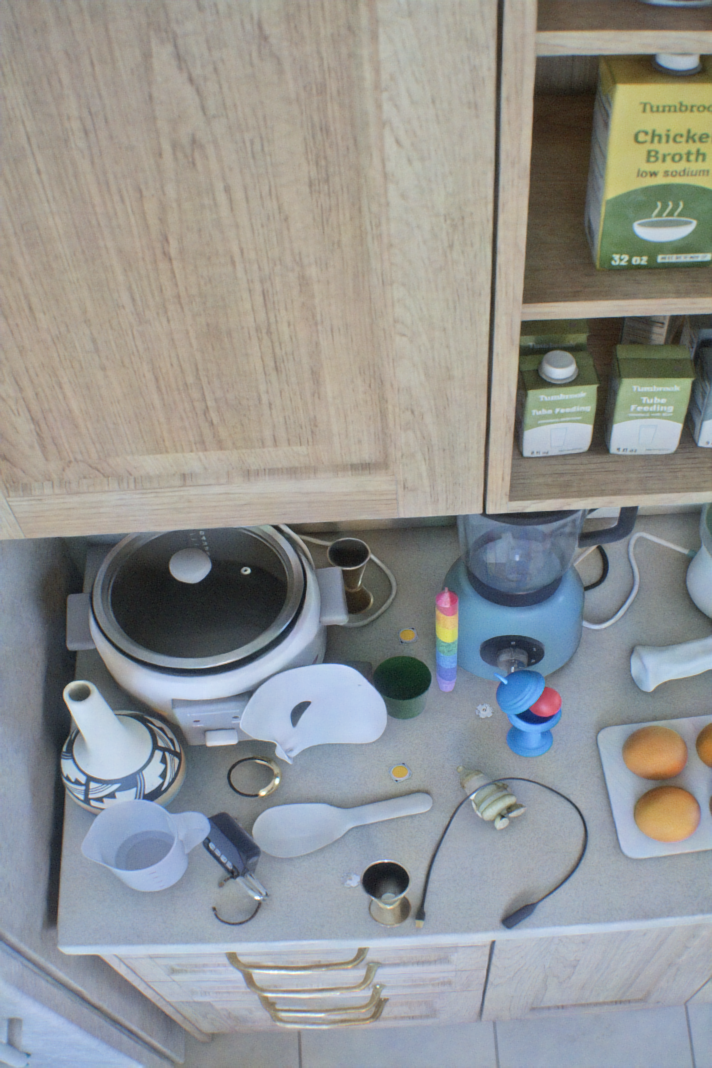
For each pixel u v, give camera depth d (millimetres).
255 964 1555
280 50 676
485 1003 1850
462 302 867
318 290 853
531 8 655
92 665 1541
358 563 1528
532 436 1087
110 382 925
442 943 1478
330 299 863
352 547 1510
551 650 1448
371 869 1255
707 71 766
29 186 753
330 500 1072
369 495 1068
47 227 785
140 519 1084
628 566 1601
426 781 1431
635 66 770
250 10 650
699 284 895
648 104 770
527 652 1429
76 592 1655
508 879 1354
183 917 1339
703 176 826
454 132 734
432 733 1468
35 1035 1433
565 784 1421
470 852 1375
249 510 1080
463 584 1421
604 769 1421
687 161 813
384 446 1018
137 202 772
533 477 1101
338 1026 1750
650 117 779
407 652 1537
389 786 1429
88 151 732
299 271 835
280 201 779
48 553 1529
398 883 1279
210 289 845
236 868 1343
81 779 1343
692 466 1102
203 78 690
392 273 839
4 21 643
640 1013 2096
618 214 856
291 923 1332
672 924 1335
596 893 1338
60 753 1504
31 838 1345
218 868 1374
